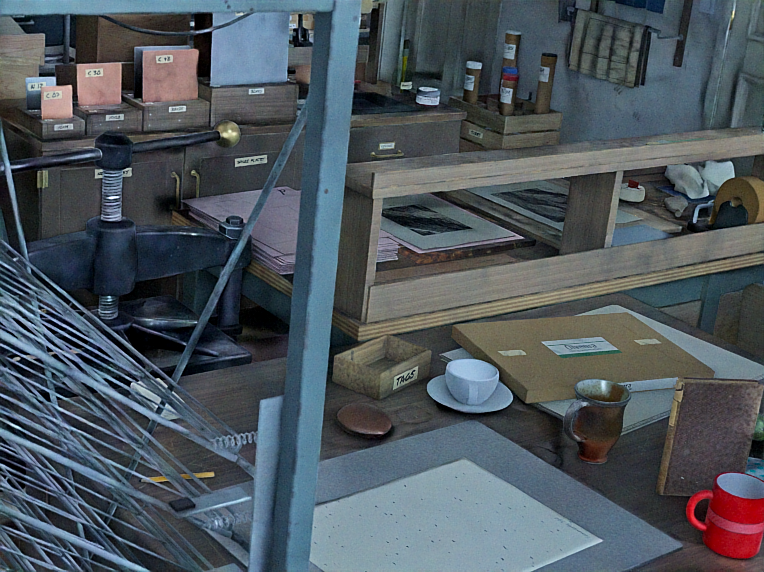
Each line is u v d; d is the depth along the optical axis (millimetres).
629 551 1804
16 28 4486
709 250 3070
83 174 4128
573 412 1993
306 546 1237
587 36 6478
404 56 5102
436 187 2489
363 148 4760
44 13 911
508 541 1797
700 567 1794
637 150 2794
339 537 1763
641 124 6541
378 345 2317
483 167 2544
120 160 2332
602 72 6441
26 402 1680
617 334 2490
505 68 6890
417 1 8076
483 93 7436
